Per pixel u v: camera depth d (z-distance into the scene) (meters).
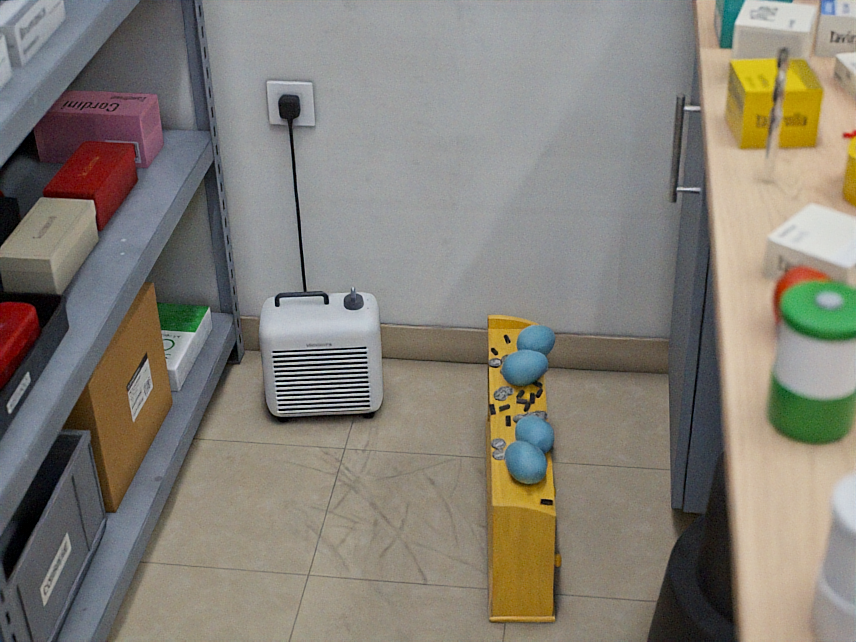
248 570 2.264
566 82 2.382
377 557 2.282
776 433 1.098
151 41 2.442
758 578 0.964
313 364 2.502
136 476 2.315
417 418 2.591
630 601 2.184
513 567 2.091
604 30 2.319
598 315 2.642
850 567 0.861
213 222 2.613
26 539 2.182
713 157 1.497
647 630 2.132
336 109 2.469
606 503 2.379
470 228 2.572
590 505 2.376
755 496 1.036
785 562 0.977
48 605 1.969
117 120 2.339
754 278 1.291
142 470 2.328
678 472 2.223
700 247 1.985
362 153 2.513
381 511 2.377
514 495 2.072
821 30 1.698
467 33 2.355
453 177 2.516
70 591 2.055
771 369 1.093
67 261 2.063
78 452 2.055
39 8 1.801
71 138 2.374
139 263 2.126
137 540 2.187
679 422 2.168
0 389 1.843
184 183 2.339
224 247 2.642
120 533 2.198
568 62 2.360
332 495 2.414
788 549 0.988
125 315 2.252
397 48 2.388
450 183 2.524
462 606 2.185
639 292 2.601
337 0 2.352
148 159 2.383
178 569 2.269
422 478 2.447
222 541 2.323
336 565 2.269
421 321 2.705
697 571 1.952
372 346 2.491
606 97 2.387
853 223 1.288
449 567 2.258
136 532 2.199
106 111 2.344
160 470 2.326
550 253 2.579
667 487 2.410
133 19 2.422
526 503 2.031
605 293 2.612
